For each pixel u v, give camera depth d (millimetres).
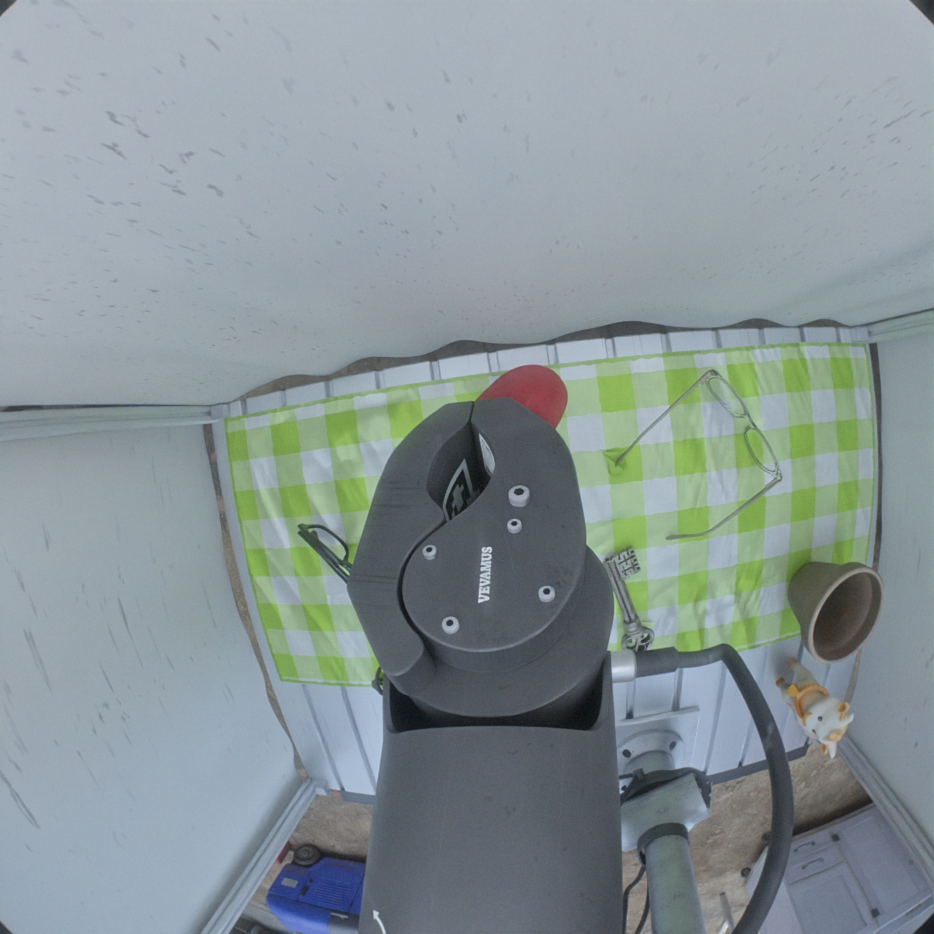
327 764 549
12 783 141
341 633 509
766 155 96
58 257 94
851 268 178
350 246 171
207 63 50
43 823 148
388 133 94
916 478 314
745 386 405
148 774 295
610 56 60
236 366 366
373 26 53
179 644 410
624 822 351
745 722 445
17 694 187
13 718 173
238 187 101
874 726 342
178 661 399
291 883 1369
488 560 110
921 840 148
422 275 227
